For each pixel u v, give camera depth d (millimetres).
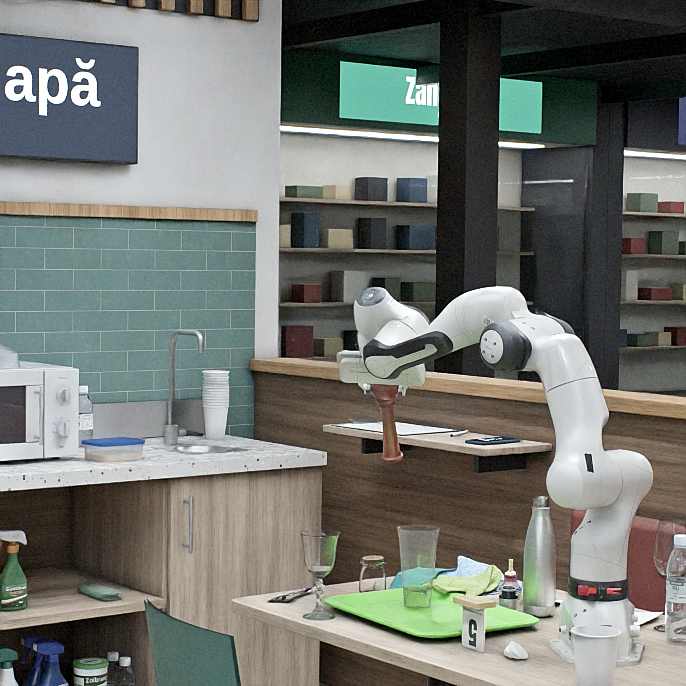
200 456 4942
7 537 4595
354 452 5232
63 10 5172
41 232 5156
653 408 4202
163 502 4795
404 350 3560
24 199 5123
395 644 3259
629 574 4199
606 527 3226
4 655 4602
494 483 4713
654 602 4134
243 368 5644
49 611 4606
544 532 3510
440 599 3668
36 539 5176
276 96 5680
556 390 3255
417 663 3140
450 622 3445
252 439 5418
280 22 5675
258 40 5623
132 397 5384
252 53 5611
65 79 5131
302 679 5108
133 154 5291
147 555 4872
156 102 5392
